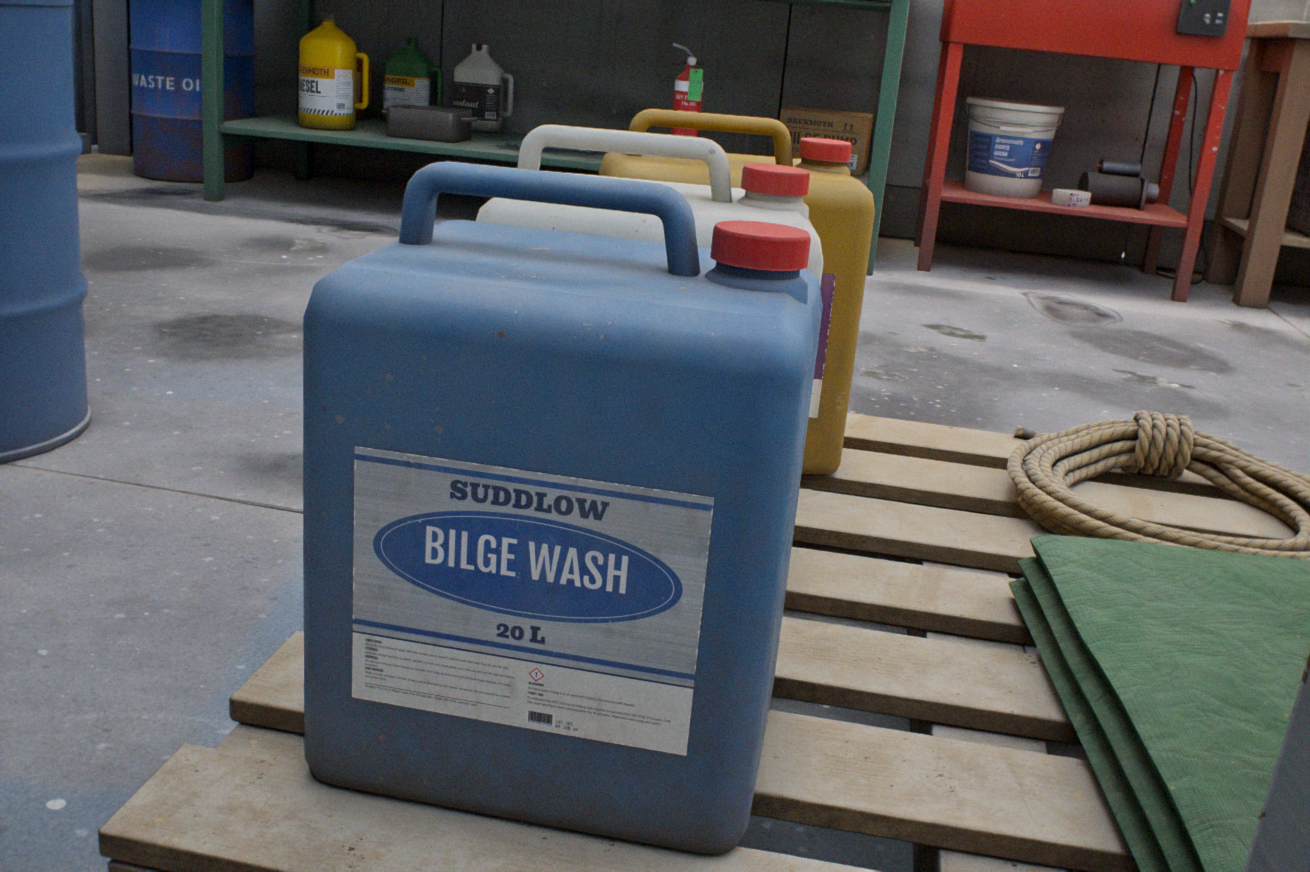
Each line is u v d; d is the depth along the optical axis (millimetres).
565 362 693
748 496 697
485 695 763
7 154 1513
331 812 786
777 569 724
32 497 1519
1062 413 2267
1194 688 874
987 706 983
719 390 682
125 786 991
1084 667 965
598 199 772
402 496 734
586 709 754
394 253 770
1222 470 1527
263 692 914
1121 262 4050
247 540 1456
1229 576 1076
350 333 711
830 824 845
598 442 703
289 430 1831
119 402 1886
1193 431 1530
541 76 4127
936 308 3073
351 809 791
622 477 707
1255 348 2957
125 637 1217
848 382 1432
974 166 3618
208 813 773
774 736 916
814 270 1031
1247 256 3450
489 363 701
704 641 727
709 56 4014
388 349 710
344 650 773
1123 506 1452
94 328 2269
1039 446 1502
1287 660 922
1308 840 97
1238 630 970
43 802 961
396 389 716
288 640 990
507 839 776
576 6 4043
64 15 1586
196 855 739
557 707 757
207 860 738
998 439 1662
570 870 753
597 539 720
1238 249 3776
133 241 3045
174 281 2674
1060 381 2490
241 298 2577
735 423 686
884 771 884
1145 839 794
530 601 739
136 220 3312
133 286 2601
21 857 898
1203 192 3363
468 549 737
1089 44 3298
